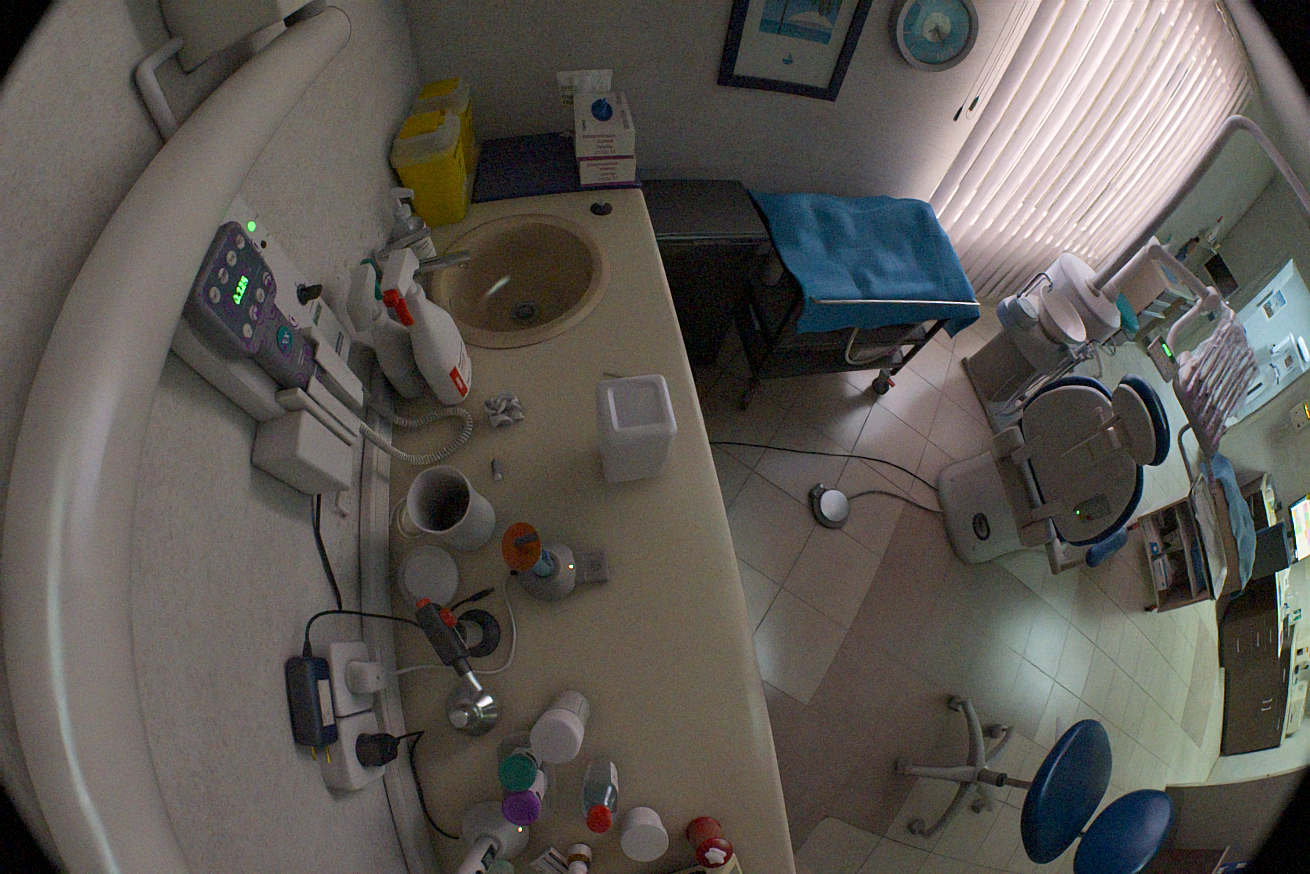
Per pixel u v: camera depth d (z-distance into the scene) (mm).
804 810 1078
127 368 91
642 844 390
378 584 513
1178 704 1108
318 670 313
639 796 468
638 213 899
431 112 677
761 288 1413
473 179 922
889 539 1498
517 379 705
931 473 1629
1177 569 1367
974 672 1292
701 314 1407
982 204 1332
